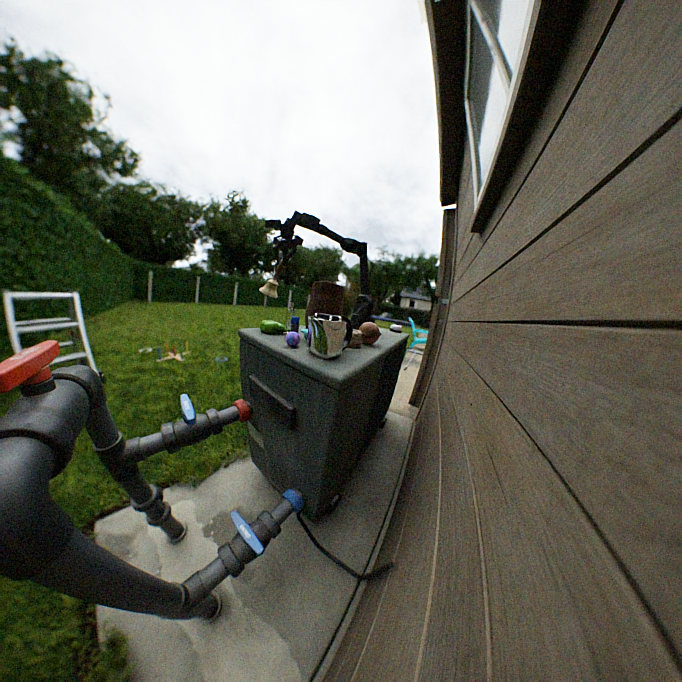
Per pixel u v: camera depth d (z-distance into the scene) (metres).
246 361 0.435
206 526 0.271
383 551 0.264
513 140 0.098
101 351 0.872
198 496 0.355
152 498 0.175
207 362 1.491
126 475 0.139
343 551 0.298
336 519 0.412
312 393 0.286
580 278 0.060
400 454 0.781
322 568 0.242
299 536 0.332
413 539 0.182
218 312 5.292
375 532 0.366
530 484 0.061
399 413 1.228
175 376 1.034
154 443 0.206
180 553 0.165
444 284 1.126
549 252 0.095
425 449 0.473
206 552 0.200
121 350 1.078
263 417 0.412
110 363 0.787
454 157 0.614
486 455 0.140
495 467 0.113
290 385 0.321
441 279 1.131
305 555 0.274
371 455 0.770
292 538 0.321
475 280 0.401
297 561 0.252
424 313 18.548
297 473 0.352
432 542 0.129
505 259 0.205
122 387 0.659
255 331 0.447
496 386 0.180
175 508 0.275
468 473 0.158
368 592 0.158
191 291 7.537
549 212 0.085
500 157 0.133
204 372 1.242
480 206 0.264
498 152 0.129
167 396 0.795
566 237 0.069
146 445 0.191
